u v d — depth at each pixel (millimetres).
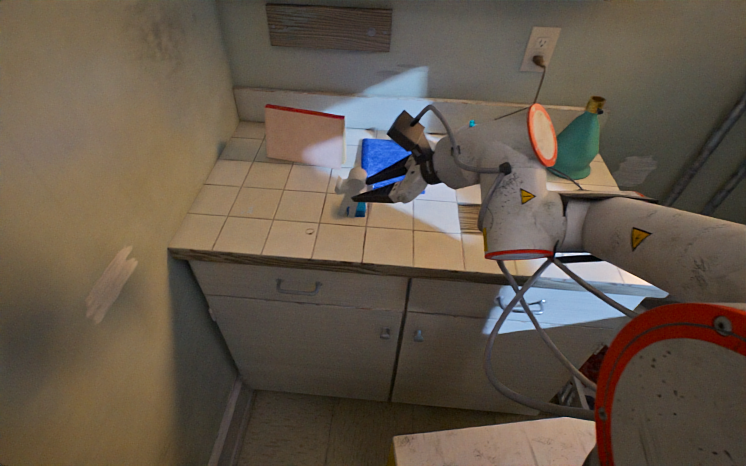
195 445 1108
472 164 523
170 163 870
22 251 526
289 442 1435
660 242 352
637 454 148
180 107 894
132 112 729
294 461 1393
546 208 468
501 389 347
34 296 549
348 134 1215
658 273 353
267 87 1182
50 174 560
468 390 1320
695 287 314
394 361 1221
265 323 1122
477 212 995
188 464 1073
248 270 953
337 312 1050
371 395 1416
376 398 1431
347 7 1002
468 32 1027
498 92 1134
